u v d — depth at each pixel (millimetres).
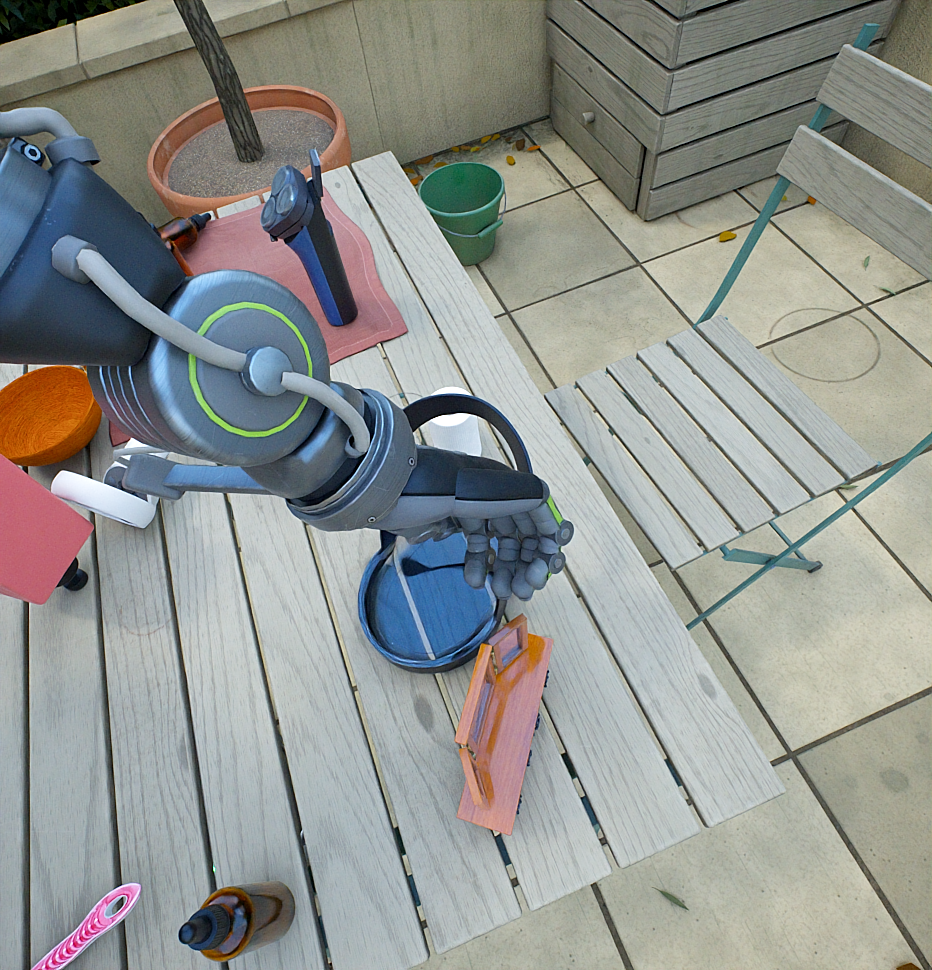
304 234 589
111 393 204
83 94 1630
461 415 526
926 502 1270
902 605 1170
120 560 578
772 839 1005
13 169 156
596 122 1819
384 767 459
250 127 1443
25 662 540
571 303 1679
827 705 1097
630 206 1815
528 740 393
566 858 416
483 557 382
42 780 482
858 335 1511
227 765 472
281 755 478
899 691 1095
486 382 638
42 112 168
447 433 531
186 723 494
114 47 1565
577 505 553
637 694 466
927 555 1214
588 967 948
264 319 195
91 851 452
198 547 576
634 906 980
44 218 153
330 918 414
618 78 1656
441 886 416
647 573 513
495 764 388
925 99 654
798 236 1710
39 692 520
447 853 426
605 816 426
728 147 1687
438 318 694
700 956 939
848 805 1017
